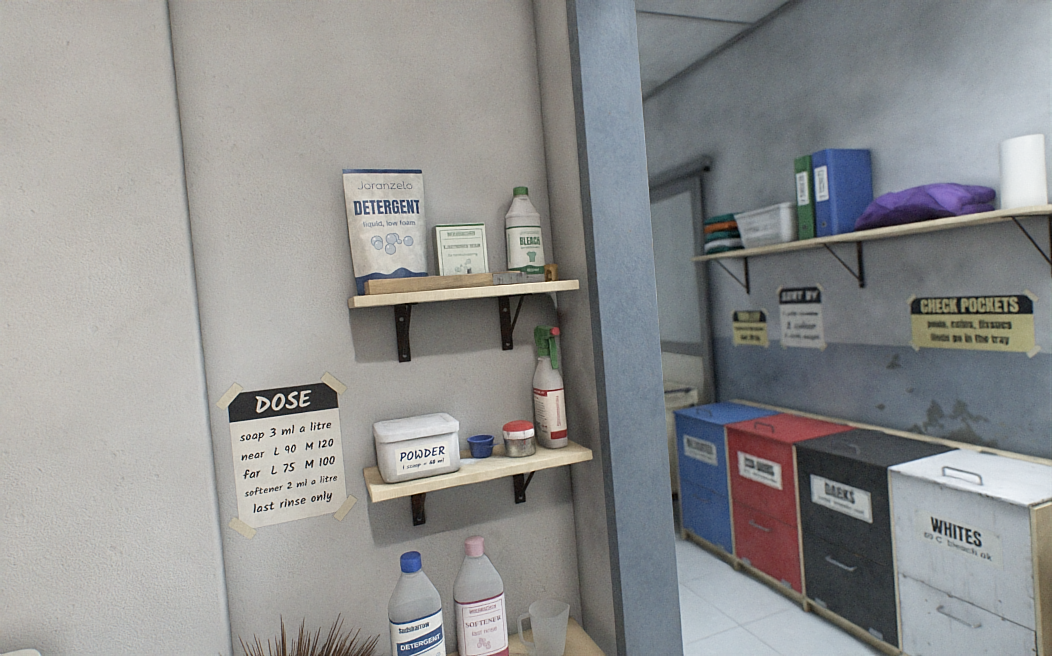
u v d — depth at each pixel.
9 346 0.890
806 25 2.683
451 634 1.165
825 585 2.297
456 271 1.112
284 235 1.056
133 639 0.947
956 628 1.825
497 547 1.200
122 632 0.942
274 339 1.050
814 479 2.303
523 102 1.222
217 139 1.018
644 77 3.560
